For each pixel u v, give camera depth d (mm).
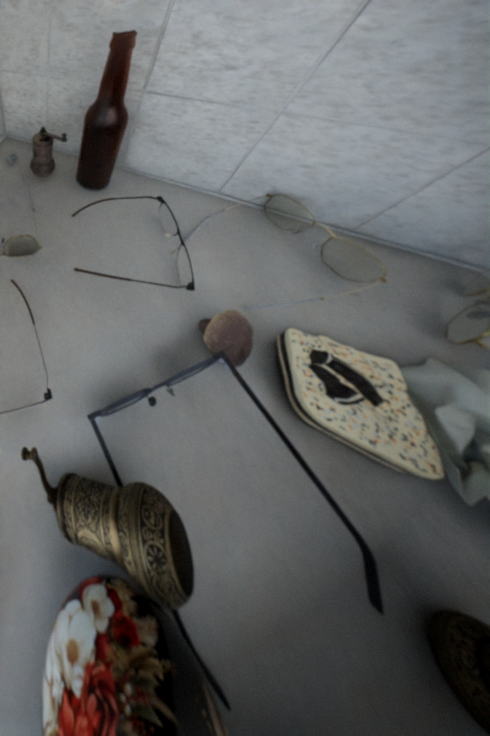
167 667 129
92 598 155
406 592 172
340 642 163
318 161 311
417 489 199
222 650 166
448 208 278
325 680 156
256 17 261
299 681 157
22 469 230
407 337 262
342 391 207
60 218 411
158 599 145
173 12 292
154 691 119
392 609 169
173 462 223
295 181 338
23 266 362
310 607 172
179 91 342
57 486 221
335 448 218
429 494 197
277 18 254
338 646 163
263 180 358
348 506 197
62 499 195
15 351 293
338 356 228
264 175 354
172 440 232
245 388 222
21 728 157
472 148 242
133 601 153
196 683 131
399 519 191
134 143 428
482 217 268
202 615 175
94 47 362
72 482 202
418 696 151
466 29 205
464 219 277
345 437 200
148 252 355
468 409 199
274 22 257
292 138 310
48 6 359
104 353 282
